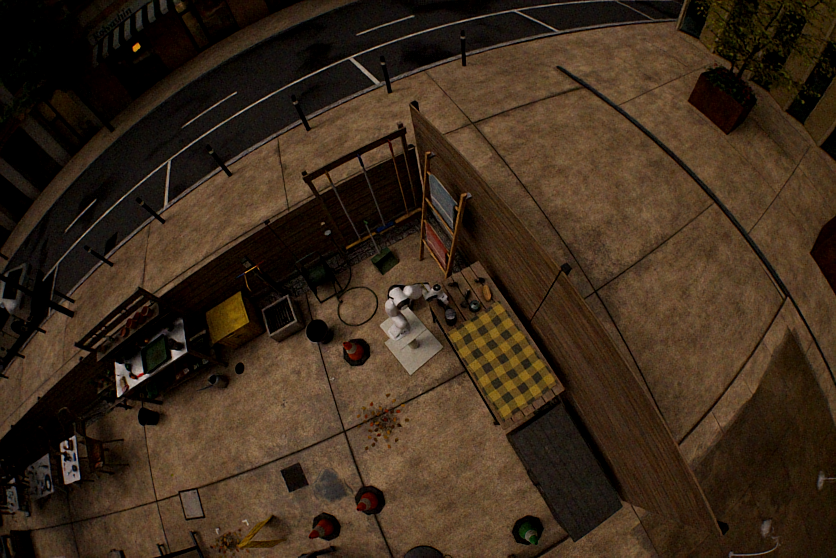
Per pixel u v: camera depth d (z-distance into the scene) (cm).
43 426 334.8
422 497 305.2
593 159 467.9
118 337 301.9
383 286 419.9
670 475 157.8
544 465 253.1
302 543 290.8
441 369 364.8
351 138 558.5
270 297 436.6
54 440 319.0
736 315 322.8
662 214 408.1
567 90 555.7
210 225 522.8
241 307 378.0
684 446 268.3
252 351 405.0
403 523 294.1
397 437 337.8
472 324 294.2
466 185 287.3
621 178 445.2
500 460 311.8
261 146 598.5
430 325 389.2
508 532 274.9
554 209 435.5
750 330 308.7
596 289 377.1
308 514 306.9
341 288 419.3
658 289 362.3
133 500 317.9
